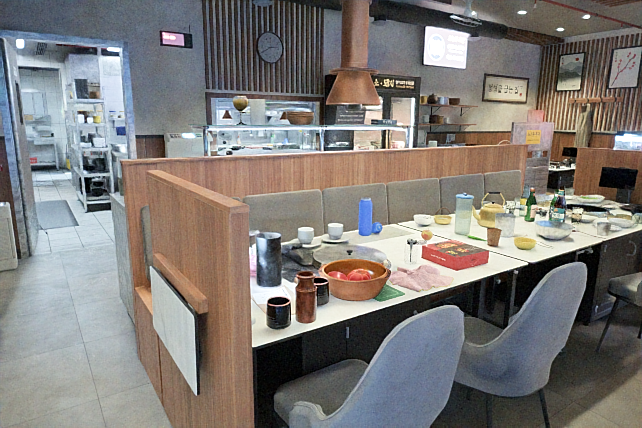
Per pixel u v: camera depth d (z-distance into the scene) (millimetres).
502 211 2641
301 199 2883
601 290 2943
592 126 7822
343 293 1545
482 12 6266
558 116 8273
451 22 5907
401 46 6503
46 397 2168
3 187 4108
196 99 4962
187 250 1455
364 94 1738
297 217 2875
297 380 1544
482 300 2153
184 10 4722
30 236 4350
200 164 2485
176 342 1513
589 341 2771
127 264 2661
